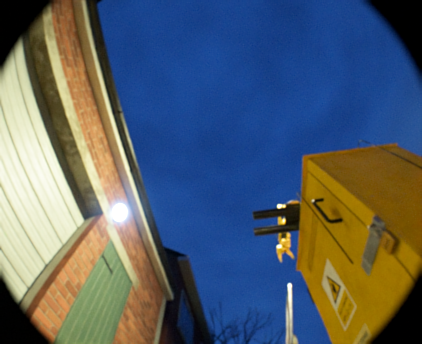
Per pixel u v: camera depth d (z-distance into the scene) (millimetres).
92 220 2176
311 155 773
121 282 2394
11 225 1332
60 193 1913
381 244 390
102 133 2464
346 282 571
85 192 2176
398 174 558
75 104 1981
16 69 1436
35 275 1458
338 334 617
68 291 1534
